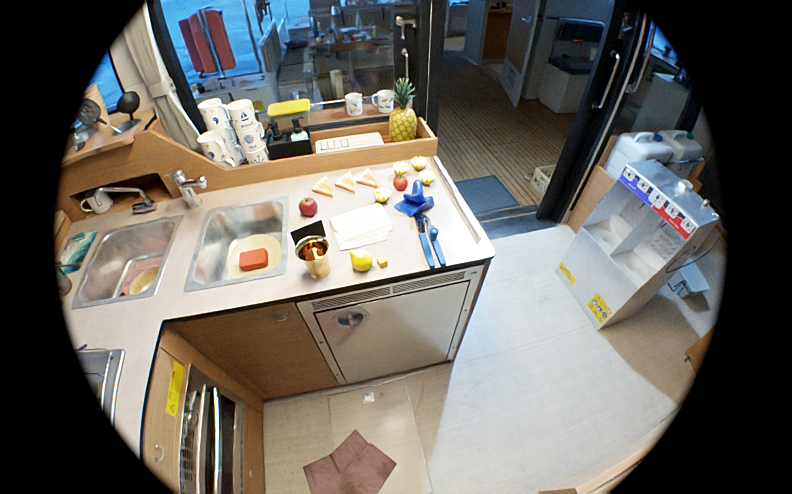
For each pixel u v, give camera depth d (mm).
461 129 3273
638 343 1512
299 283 807
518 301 1751
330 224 967
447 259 851
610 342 1533
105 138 892
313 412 1360
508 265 1941
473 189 2504
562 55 3324
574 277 1712
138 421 546
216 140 1023
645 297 1440
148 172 992
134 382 609
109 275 945
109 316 732
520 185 2543
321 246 803
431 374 1476
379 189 1026
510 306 1729
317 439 1276
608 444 1179
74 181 916
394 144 1160
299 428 1309
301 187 1113
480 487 1121
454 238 907
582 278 1646
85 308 746
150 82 947
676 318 1590
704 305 1622
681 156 1567
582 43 3230
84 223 1021
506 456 1199
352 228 937
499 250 2033
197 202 1049
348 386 1445
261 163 1095
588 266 1583
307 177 1157
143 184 1177
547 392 1380
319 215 999
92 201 1009
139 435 524
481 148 2979
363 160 1177
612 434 1207
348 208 1020
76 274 837
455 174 2672
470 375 1464
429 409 1360
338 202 1044
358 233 922
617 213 1564
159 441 599
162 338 733
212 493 771
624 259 1430
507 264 1947
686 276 1736
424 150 1207
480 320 1675
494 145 3016
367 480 1158
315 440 1273
